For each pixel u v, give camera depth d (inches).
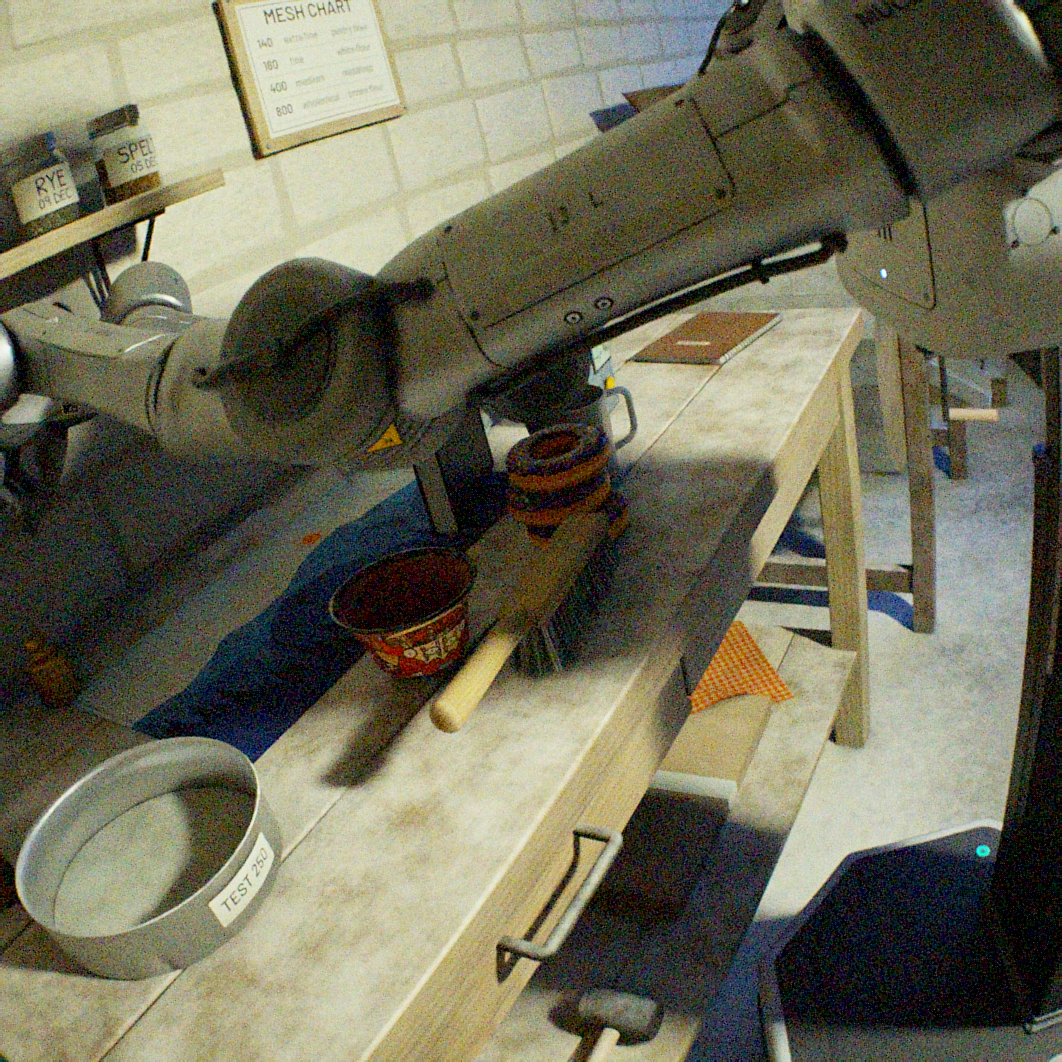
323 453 16.74
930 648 75.20
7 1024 19.54
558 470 33.49
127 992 20.41
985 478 97.24
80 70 35.00
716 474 38.15
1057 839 31.10
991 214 16.17
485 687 25.23
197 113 41.47
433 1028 19.83
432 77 56.96
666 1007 42.45
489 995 24.38
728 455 39.47
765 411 42.71
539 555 30.55
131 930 19.83
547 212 14.68
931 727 67.00
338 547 40.72
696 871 48.82
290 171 47.46
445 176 59.01
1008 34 10.06
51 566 37.26
